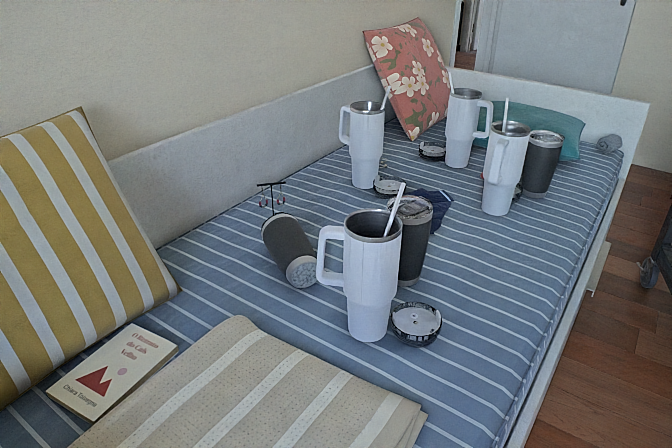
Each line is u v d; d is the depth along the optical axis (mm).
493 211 1244
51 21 834
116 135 1014
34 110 858
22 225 741
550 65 2732
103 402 724
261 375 771
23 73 823
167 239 1169
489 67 3009
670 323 1626
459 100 1382
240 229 1189
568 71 2682
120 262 845
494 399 766
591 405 1339
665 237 1679
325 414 709
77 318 778
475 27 5305
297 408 718
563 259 1100
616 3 2395
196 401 725
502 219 1236
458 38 5247
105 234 832
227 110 1258
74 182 815
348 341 864
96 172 854
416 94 1673
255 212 1262
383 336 871
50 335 750
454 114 1411
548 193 1372
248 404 722
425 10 1999
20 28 795
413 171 1481
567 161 1570
